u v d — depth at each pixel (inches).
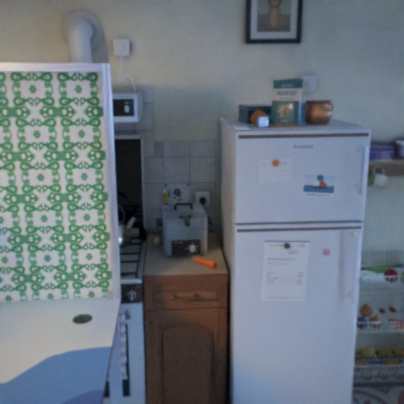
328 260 87.55
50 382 58.08
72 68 70.39
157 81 103.50
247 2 100.23
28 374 59.70
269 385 92.76
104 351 64.33
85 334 68.59
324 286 88.70
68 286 79.27
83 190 75.78
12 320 72.83
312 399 94.06
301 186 83.99
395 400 109.87
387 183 112.16
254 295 88.23
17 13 98.73
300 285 88.32
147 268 91.32
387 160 103.24
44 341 66.96
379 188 112.32
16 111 72.25
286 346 91.06
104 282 79.61
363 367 111.03
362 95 107.05
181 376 94.24
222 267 91.56
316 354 91.86
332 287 88.85
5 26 99.15
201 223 95.01
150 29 100.99
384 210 113.66
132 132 105.50
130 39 101.20
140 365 92.13
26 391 56.54
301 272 87.74
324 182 84.05
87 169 75.07
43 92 71.92
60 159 74.39
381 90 107.07
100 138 74.12
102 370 60.23
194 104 105.12
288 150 82.35
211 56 103.03
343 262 87.83
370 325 109.26
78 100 72.57
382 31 104.16
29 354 63.92
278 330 90.19
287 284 88.11
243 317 89.11
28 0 98.30
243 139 81.41
